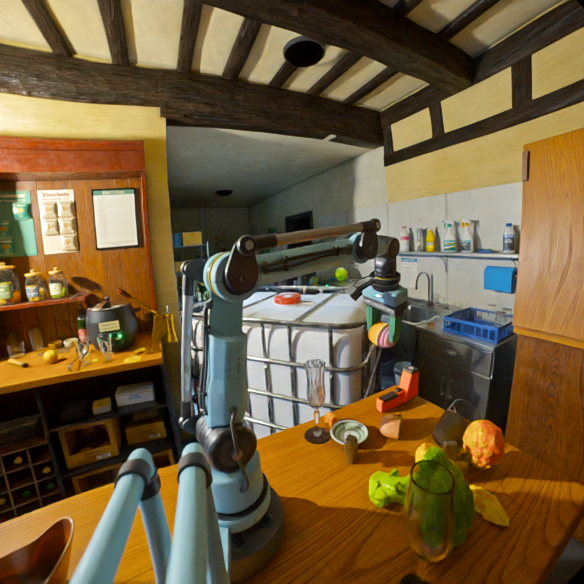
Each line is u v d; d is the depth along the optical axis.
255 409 1.593
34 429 1.270
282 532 0.408
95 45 1.490
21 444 1.225
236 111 2.029
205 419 0.384
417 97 2.252
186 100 1.849
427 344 1.921
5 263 1.479
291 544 0.397
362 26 1.289
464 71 1.728
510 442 1.384
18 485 1.209
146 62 1.699
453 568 0.345
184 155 2.740
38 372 1.242
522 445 1.327
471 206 2.006
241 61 1.756
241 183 4.338
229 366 0.365
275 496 0.448
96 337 1.449
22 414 1.589
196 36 1.490
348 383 1.339
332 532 0.412
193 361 1.775
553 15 1.351
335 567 0.359
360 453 0.598
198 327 1.710
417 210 2.509
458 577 0.335
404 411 0.741
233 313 0.402
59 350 1.541
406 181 2.579
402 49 1.457
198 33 1.494
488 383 1.498
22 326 1.546
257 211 6.506
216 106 1.953
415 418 0.702
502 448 0.461
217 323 0.389
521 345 1.312
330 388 1.331
